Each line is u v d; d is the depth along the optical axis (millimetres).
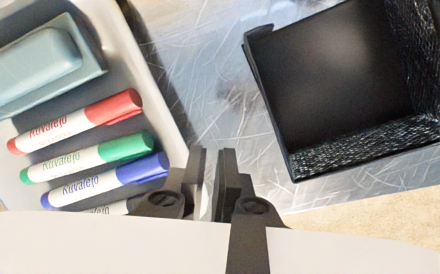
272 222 78
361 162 175
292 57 215
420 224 1191
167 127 226
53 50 198
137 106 227
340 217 1232
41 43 197
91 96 247
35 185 287
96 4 212
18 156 279
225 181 94
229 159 111
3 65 207
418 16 161
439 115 190
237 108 235
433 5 142
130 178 246
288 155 230
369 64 209
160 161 238
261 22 211
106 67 231
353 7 199
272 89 225
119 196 278
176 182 104
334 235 52
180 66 230
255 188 257
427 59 170
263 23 211
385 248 51
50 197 267
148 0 217
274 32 211
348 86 216
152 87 217
